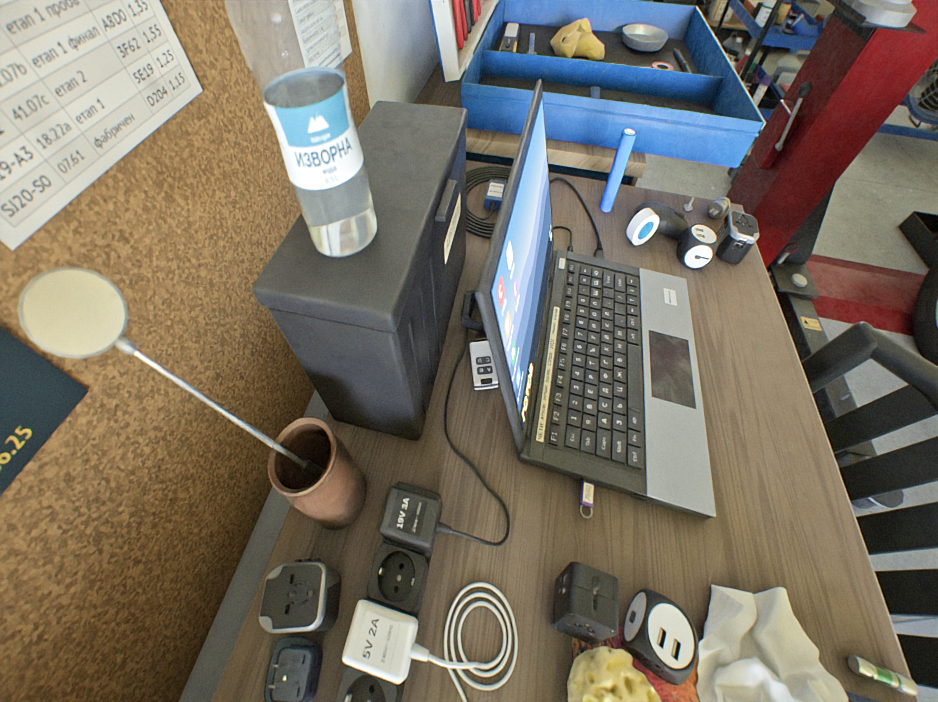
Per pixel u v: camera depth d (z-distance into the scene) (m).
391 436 0.457
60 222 0.243
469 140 0.792
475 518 0.404
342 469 0.339
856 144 1.118
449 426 0.463
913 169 2.165
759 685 0.306
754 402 0.476
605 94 0.895
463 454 0.444
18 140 0.214
